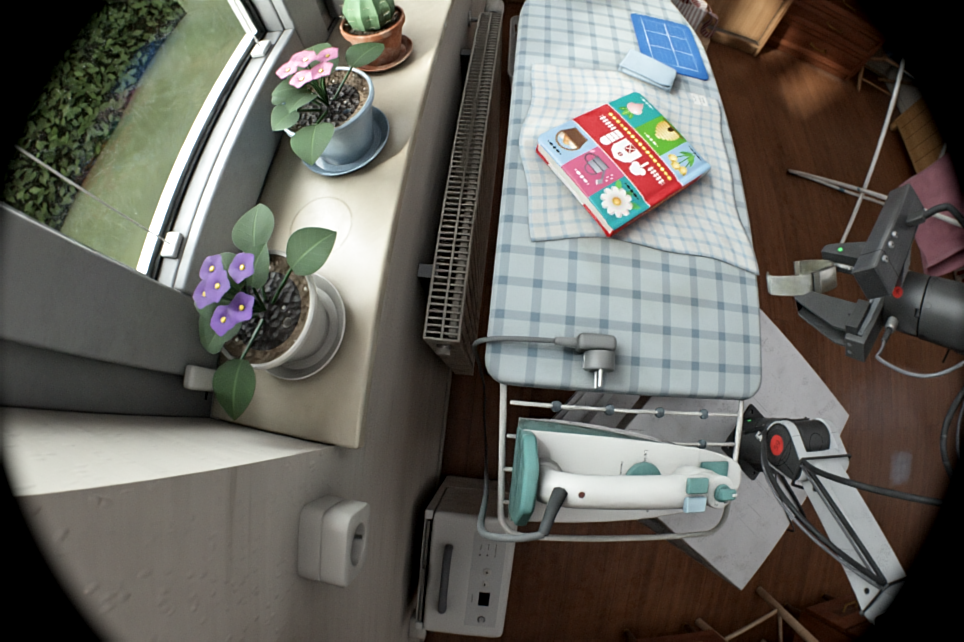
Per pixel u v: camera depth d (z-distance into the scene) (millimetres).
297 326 296
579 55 563
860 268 206
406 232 549
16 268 122
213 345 250
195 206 299
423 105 439
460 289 610
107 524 95
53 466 90
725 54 1710
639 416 525
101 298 192
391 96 430
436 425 1098
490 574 733
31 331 136
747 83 1657
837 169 1540
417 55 448
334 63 313
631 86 545
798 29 1528
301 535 265
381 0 346
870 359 1304
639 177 471
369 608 465
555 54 563
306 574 258
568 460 372
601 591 1143
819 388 525
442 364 1113
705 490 283
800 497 485
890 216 203
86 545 82
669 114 533
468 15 794
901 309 213
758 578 1118
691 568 1148
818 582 1086
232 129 318
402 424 645
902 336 1325
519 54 565
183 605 127
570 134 484
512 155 514
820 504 311
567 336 457
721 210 493
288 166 410
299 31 366
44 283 143
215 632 146
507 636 1109
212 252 315
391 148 411
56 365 165
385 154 409
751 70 1688
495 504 887
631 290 469
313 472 299
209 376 311
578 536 419
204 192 302
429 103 570
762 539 473
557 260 478
